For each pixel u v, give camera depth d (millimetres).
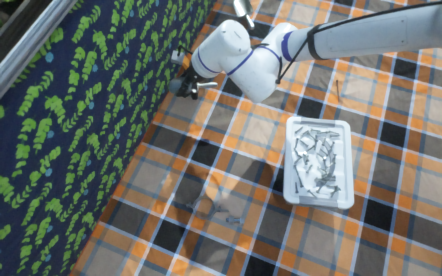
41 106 628
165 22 1010
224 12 1373
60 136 710
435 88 1161
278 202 1010
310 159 925
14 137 589
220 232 979
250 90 853
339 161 918
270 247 953
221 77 1227
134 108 998
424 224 960
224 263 940
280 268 927
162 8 963
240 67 823
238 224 986
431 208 980
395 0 1356
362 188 1016
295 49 809
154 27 954
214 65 856
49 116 657
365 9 1342
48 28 565
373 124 1111
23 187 652
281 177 1045
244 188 1035
